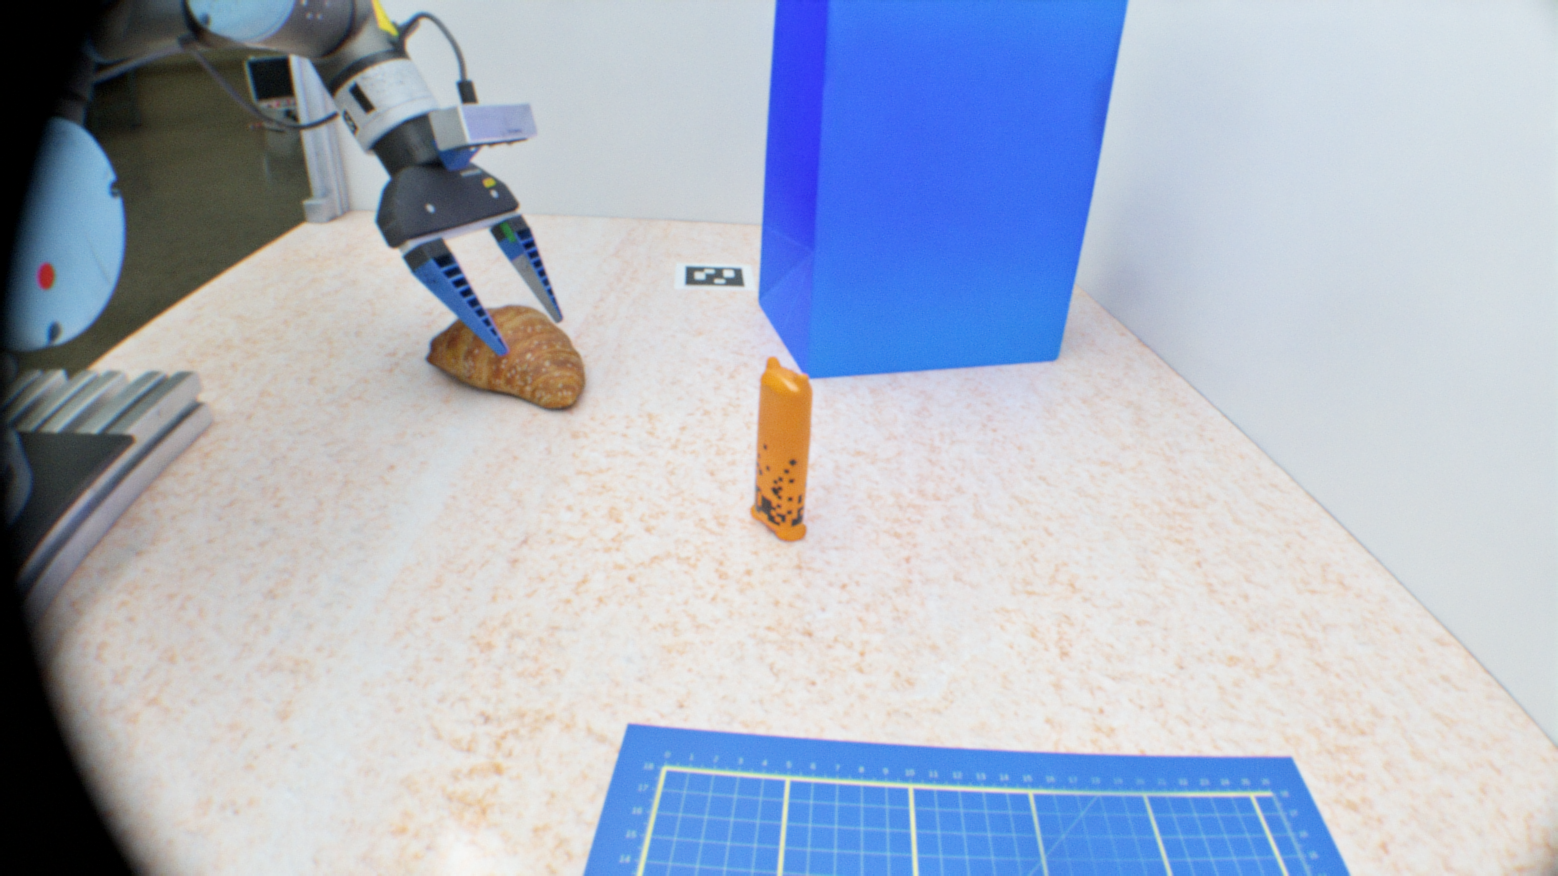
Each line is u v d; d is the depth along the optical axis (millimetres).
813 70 602
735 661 349
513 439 491
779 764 301
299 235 806
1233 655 382
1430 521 427
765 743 309
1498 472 382
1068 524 471
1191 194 678
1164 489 519
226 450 442
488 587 372
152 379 431
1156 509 496
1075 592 415
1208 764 317
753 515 442
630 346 632
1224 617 408
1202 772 314
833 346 605
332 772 271
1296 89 539
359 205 900
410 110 479
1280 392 564
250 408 487
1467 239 402
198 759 262
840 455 515
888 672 352
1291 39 541
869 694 340
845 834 276
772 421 396
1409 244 444
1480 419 394
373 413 500
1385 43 453
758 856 265
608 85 880
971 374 652
